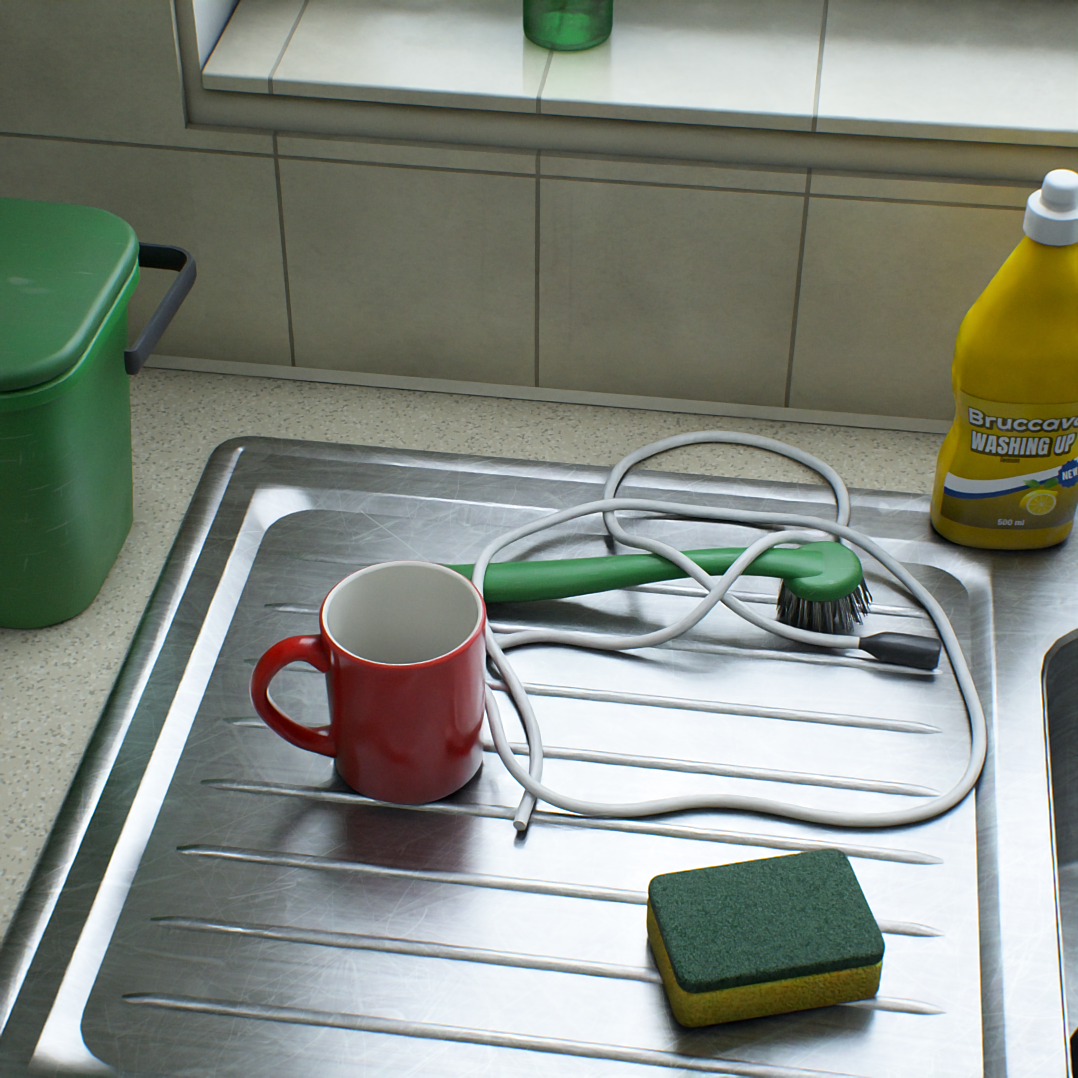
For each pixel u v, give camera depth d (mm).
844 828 1079
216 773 1107
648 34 1284
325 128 1267
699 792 1097
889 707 1145
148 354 1147
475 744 1086
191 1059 973
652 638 1167
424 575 1085
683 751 1120
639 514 1259
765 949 976
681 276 1284
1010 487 1201
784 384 1321
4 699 1144
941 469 1217
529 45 1273
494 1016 990
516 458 1304
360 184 1276
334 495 1274
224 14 1296
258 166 1278
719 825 1080
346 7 1310
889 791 1097
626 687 1156
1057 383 1156
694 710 1143
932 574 1228
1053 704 1199
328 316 1337
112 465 1188
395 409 1342
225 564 1224
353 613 1087
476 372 1348
